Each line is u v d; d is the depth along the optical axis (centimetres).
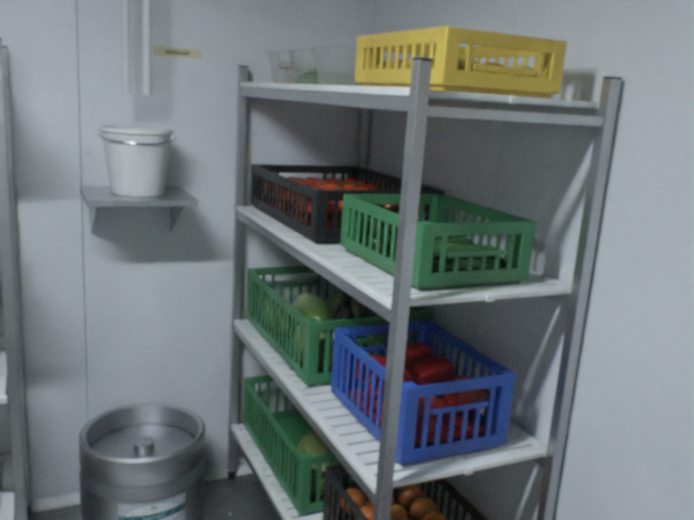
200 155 230.4
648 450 141.3
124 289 230.7
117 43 211.1
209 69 224.7
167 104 221.8
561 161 161.1
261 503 246.9
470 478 201.0
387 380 137.5
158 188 206.3
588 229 148.7
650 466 141.0
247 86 217.8
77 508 236.9
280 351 210.1
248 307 239.9
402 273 130.9
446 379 177.5
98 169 217.8
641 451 143.0
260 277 250.6
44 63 204.1
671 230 134.0
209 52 223.4
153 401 244.9
